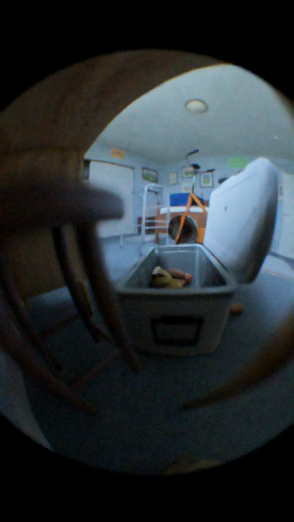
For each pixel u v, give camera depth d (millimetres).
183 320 274
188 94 494
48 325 395
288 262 1325
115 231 3120
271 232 161
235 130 1038
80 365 270
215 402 74
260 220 172
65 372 224
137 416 139
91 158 1960
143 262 496
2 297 191
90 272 142
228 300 227
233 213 308
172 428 99
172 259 720
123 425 105
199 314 253
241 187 244
